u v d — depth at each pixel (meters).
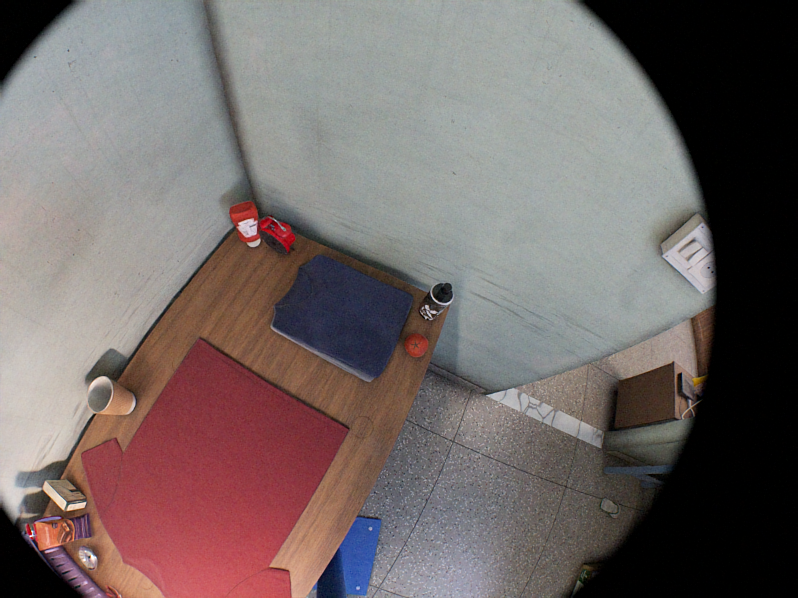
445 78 0.368
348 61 0.420
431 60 0.353
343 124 0.552
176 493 0.540
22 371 0.389
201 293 0.812
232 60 0.509
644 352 1.445
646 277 0.386
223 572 0.450
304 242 0.901
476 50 0.302
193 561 0.457
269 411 0.650
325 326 0.726
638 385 1.108
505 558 0.942
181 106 0.520
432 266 0.795
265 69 0.504
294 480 0.572
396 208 0.686
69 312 0.482
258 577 0.450
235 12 0.395
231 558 0.470
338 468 0.590
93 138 0.379
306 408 0.653
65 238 0.416
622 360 1.434
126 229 0.555
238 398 0.663
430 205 0.621
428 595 0.888
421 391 1.425
